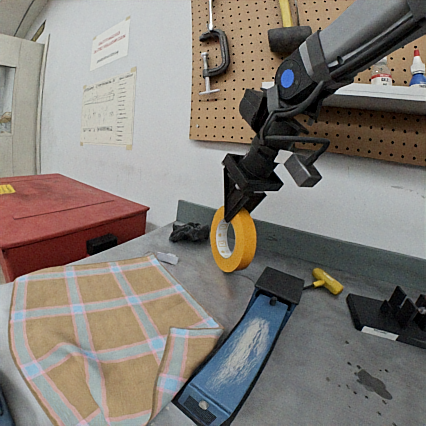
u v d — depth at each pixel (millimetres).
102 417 93
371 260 214
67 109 1150
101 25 858
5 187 720
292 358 129
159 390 112
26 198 612
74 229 433
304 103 161
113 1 779
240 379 94
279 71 212
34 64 1451
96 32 893
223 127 472
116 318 224
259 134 274
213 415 76
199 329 199
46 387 113
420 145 144
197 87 513
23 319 195
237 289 279
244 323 156
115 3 770
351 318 148
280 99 216
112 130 833
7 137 1408
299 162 197
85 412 95
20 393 100
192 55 510
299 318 186
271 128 236
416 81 120
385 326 103
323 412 61
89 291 274
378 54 74
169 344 180
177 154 609
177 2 536
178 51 565
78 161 1074
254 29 369
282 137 200
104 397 108
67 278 299
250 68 399
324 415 59
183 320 221
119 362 156
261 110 263
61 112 1218
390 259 183
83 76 996
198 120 523
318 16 249
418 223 153
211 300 260
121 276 320
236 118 444
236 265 290
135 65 709
